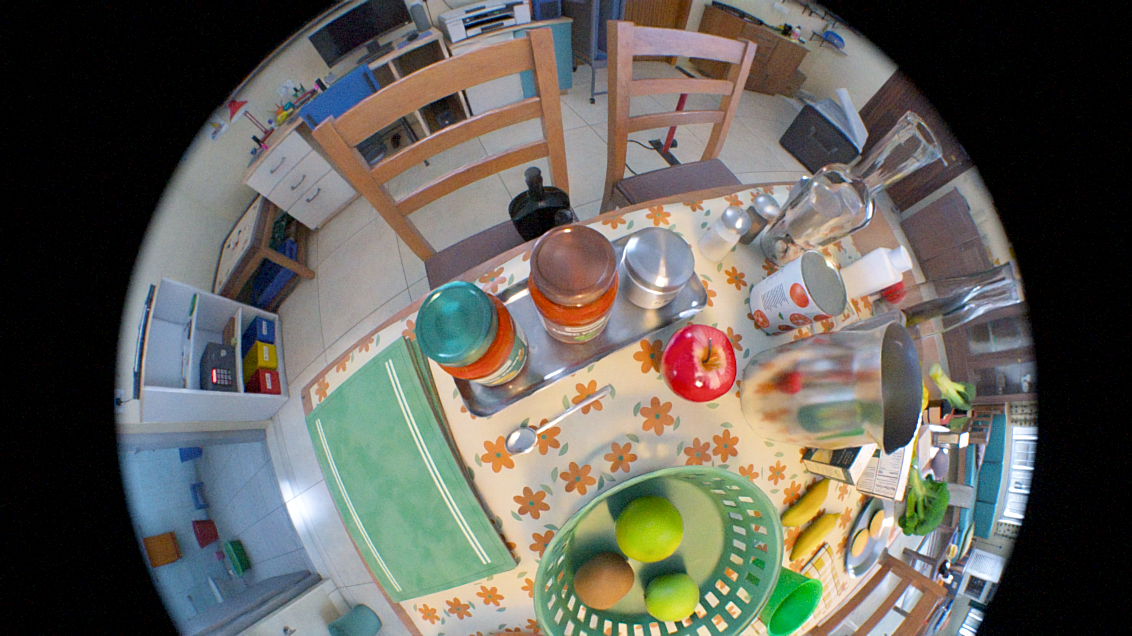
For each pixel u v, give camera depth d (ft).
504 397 0.985
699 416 0.986
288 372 3.489
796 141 3.183
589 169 3.580
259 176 1.408
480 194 3.571
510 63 0.764
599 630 0.832
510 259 1.011
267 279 3.246
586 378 0.992
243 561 3.080
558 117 1.241
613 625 0.877
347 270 3.545
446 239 3.543
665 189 2.036
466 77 0.766
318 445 0.906
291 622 1.888
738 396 0.988
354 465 0.903
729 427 0.984
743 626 0.675
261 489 3.404
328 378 0.996
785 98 3.742
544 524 0.974
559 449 0.984
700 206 1.017
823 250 1.013
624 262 0.835
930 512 0.639
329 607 2.874
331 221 3.599
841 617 1.333
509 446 0.974
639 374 0.992
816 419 0.589
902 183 2.743
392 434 0.907
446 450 0.905
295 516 3.390
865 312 1.001
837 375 0.505
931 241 2.574
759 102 3.731
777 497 0.972
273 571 3.323
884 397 0.524
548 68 0.847
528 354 0.990
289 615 1.942
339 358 1.001
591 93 3.367
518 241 2.027
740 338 0.996
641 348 0.995
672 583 0.828
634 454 0.982
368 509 0.896
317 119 1.331
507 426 0.987
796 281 0.685
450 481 0.901
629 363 0.993
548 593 0.749
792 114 3.737
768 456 0.979
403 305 3.509
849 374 0.467
